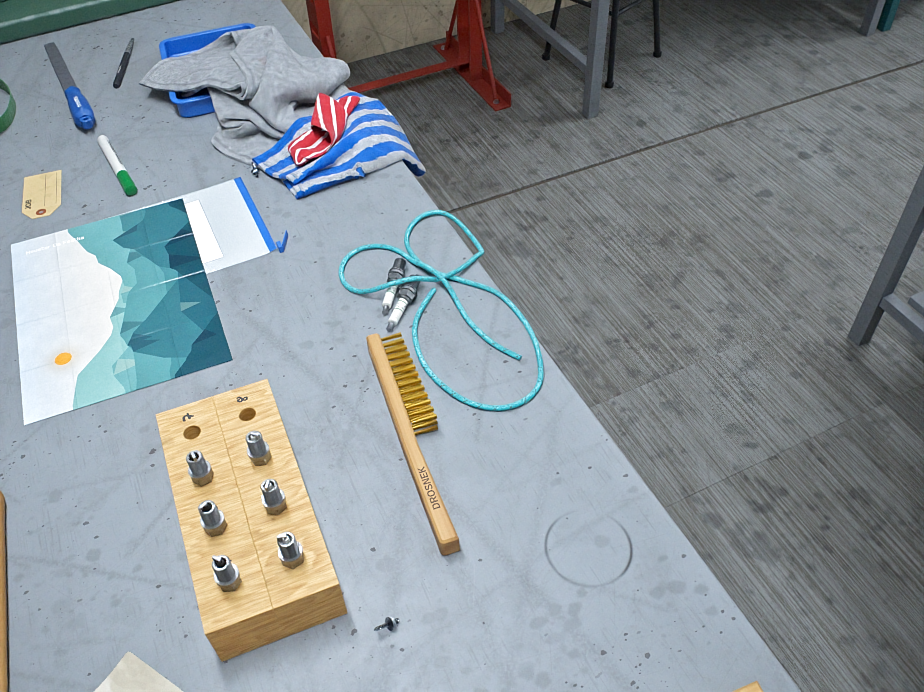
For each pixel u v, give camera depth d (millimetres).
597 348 2073
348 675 643
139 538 728
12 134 1168
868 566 1657
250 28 1297
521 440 788
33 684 643
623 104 2810
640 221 2396
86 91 1240
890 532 1707
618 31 3152
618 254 2304
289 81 1119
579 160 2602
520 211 2441
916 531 1706
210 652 658
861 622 1580
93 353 877
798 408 1929
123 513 746
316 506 746
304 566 649
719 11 3243
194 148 1128
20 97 1236
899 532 1706
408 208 1026
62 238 1007
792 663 1532
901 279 2207
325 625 671
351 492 755
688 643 652
